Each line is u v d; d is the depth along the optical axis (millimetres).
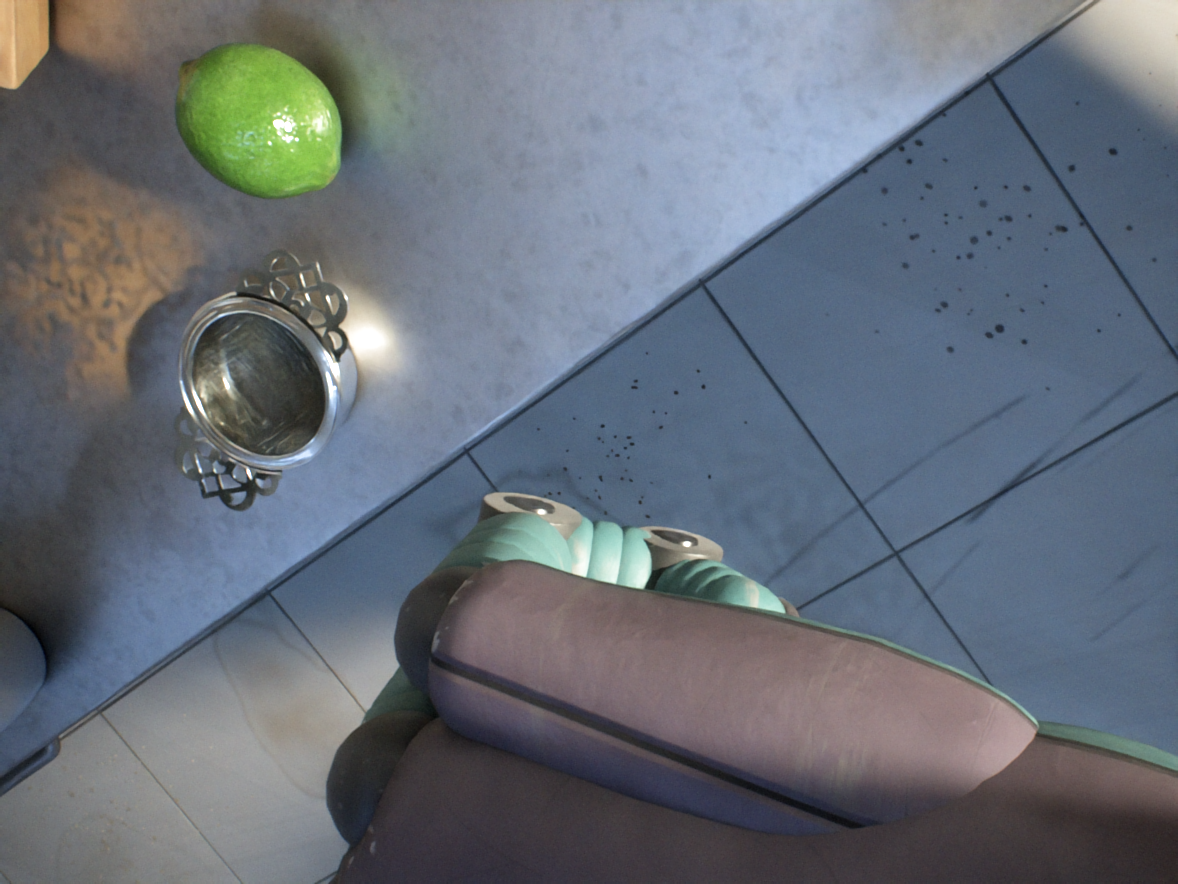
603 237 555
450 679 148
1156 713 1434
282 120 524
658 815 140
